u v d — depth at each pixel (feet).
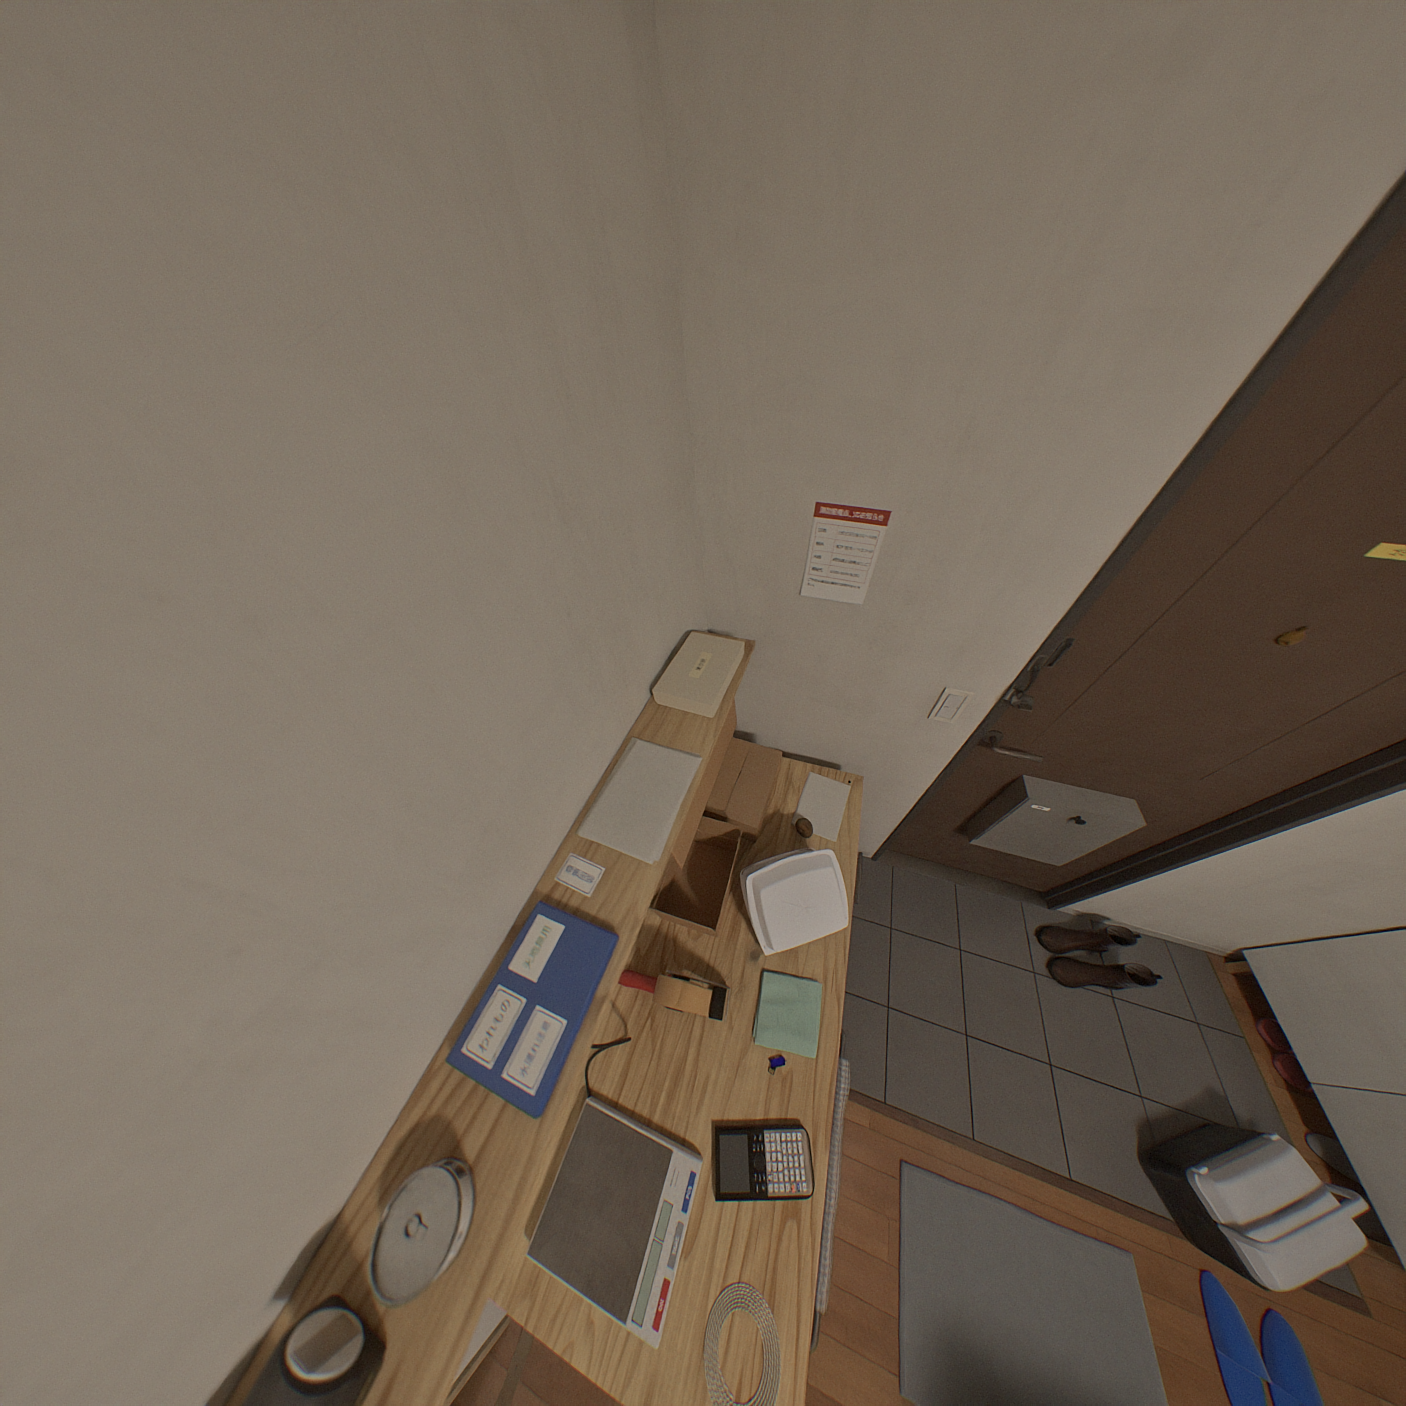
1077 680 2.731
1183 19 0.931
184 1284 0.700
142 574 0.518
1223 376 1.366
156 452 0.507
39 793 0.470
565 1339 1.628
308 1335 0.791
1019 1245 3.177
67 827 0.496
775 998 2.521
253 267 0.549
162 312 0.483
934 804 4.533
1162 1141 3.555
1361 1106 3.130
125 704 0.527
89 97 0.399
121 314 0.455
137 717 0.540
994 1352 2.818
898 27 1.077
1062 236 1.266
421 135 0.702
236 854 0.680
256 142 0.520
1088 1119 3.708
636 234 1.364
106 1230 0.589
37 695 0.456
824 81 1.190
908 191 1.307
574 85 0.981
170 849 0.597
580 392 1.290
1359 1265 2.949
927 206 1.318
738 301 1.693
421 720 0.999
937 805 4.528
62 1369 0.562
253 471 0.604
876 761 3.968
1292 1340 2.689
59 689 0.471
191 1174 0.686
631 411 1.598
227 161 0.501
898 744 3.654
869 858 5.807
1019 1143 3.632
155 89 0.436
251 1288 0.819
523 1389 2.811
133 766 0.544
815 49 1.150
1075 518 1.875
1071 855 3.921
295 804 0.758
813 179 1.357
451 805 1.146
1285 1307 2.847
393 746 0.938
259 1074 0.772
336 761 0.818
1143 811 3.468
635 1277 1.688
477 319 0.898
